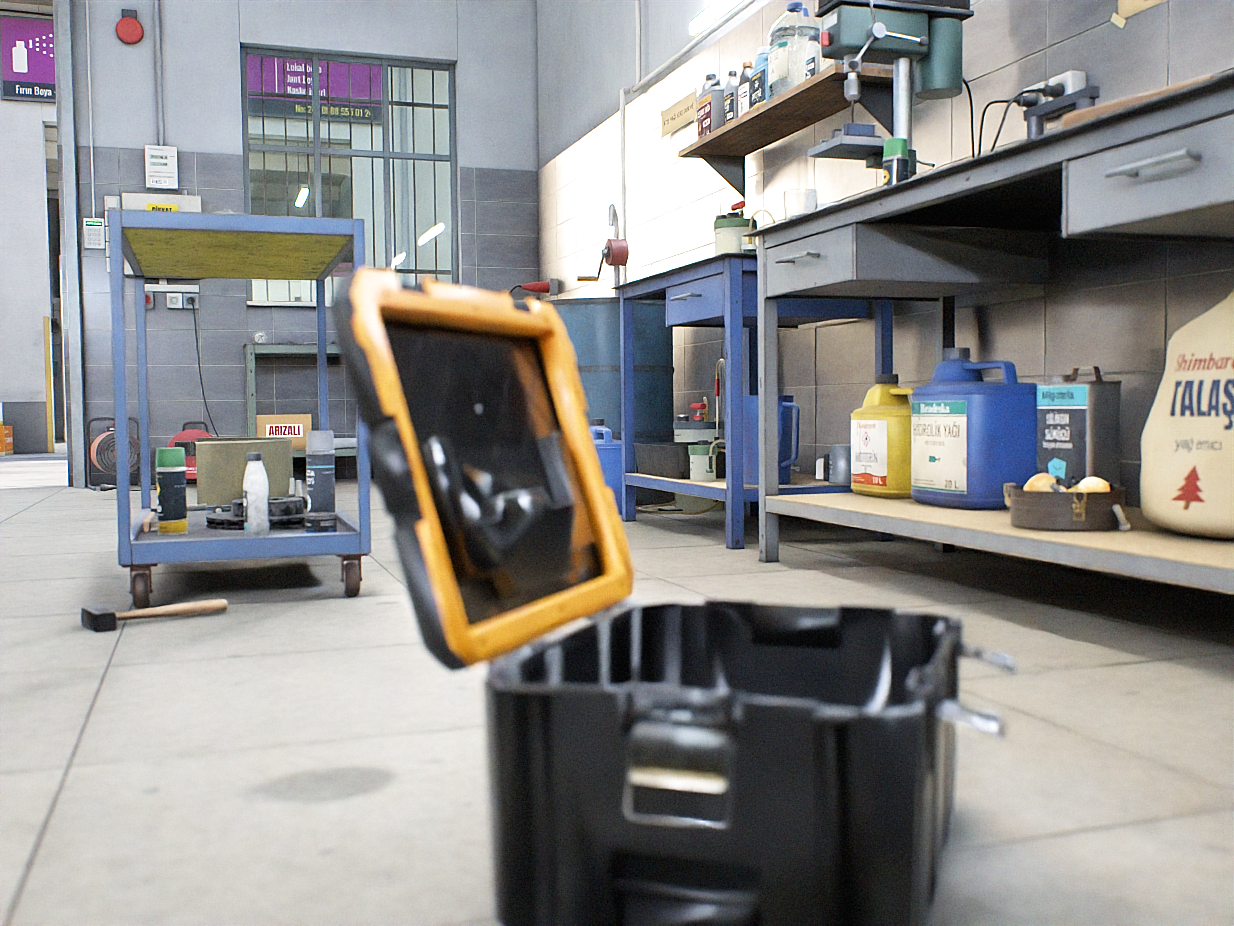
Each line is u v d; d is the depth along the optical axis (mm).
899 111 3191
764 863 890
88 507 5390
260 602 2658
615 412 5097
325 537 2658
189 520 3171
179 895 1050
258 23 7181
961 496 2745
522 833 954
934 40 3182
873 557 3322
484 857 1131
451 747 1500
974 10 3356
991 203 2752
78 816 1258
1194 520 2063
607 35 6400
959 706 935
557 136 7343
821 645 1302
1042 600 2568
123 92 6957
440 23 7531
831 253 2850
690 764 894
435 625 966
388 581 2959
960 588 2747
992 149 2897
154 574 3134
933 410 2832
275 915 1006
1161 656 1990
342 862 1122
